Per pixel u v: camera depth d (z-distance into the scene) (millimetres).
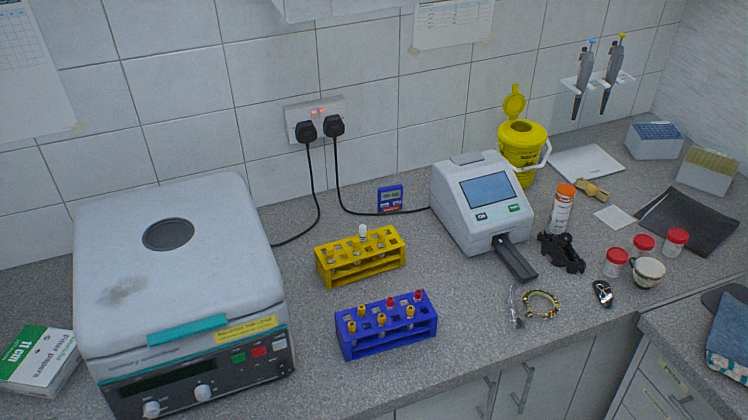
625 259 1269
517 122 1508
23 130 1155
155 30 1137
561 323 1208
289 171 1464
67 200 1282
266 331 991
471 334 1186
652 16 1619
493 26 1435
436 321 1150
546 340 1175
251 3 1176
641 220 1448
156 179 1335
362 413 1059
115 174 1288
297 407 1059
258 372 1045
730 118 1599
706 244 1364
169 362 944
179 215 1089
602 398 1570
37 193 1246
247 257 1005
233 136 1343
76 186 1271
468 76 1499
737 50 1530
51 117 1160
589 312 1230
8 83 1093
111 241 1036
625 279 1303
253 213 1103
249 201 1132
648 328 1217
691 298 1260
